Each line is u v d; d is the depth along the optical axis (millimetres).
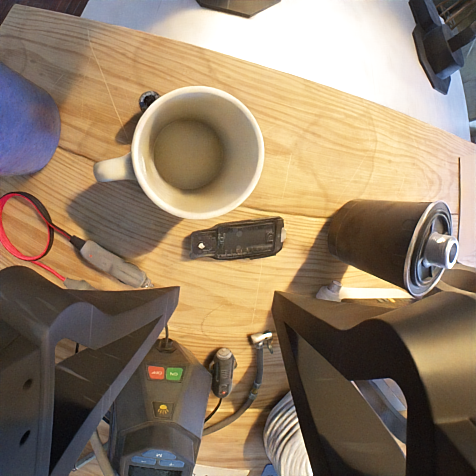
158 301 51
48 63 249
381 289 115
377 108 219
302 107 224
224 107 147
